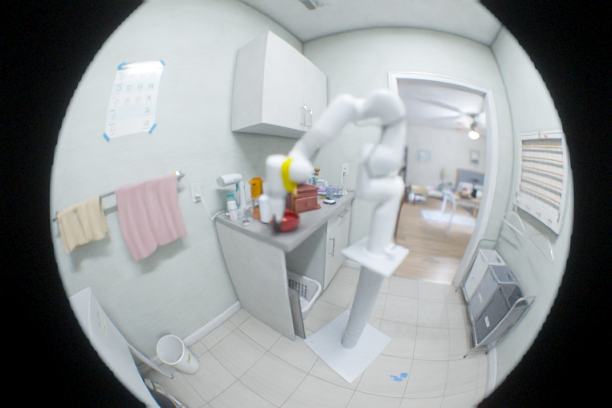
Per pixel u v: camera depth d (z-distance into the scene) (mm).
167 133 555
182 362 380
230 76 774
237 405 306
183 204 716
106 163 274
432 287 1250
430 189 4504
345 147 1455
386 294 1302
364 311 655
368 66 1098
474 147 3733
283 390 493
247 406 320
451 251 1792
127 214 378
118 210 336
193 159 732
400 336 828
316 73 1138
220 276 974
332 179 1608
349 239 1680
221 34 552
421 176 5231
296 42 1201
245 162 1078
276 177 507
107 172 289
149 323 420
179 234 646
